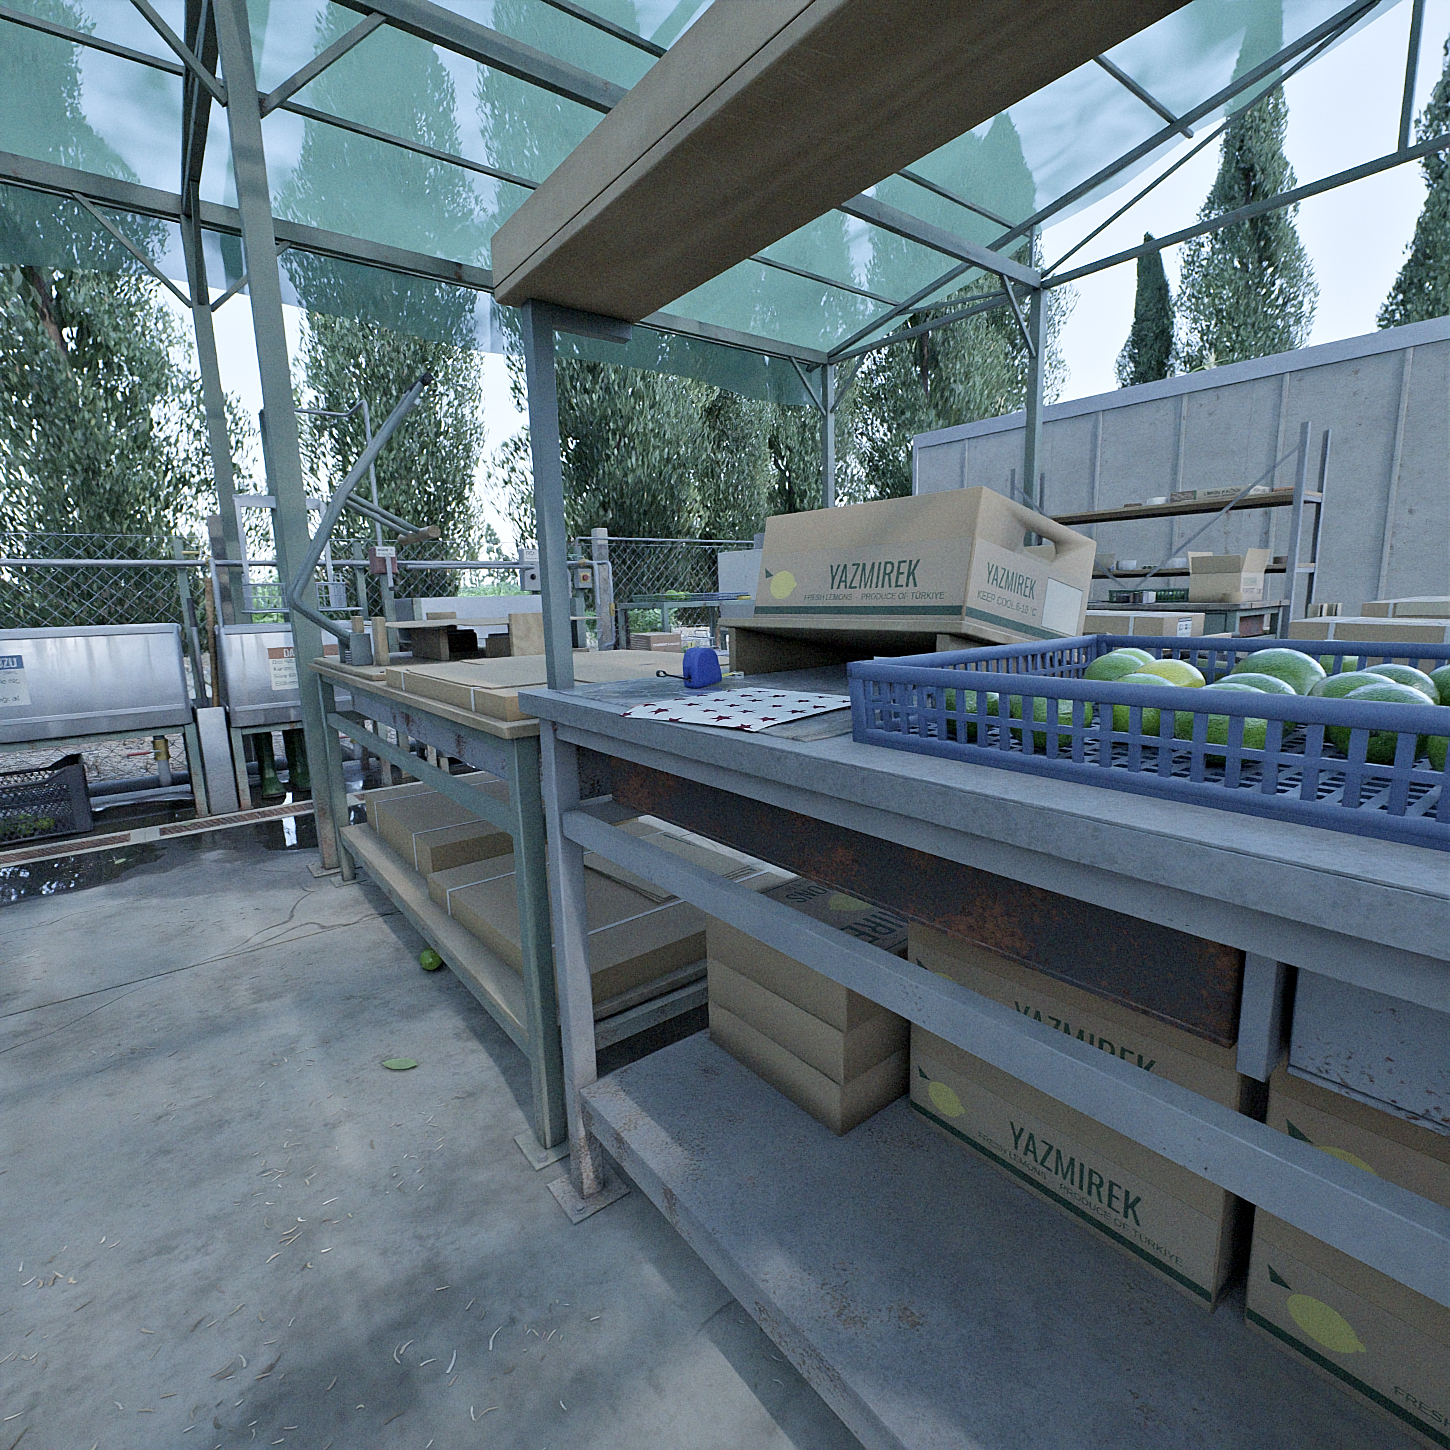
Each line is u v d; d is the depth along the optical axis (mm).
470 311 4931
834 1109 1037
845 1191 945
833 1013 1021
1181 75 3964
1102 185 4776
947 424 10168
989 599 926
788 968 1081
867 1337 760
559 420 7847
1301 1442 657
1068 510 6055
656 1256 1087
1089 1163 862
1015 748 589
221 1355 961
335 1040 1647
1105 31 532
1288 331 10950
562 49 3276
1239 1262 807
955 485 6845
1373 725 372
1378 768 375
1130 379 12564
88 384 5750
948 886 648
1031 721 521
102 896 2513
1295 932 382
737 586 5671
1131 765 471
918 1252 855
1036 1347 745
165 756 3339
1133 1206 826
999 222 5001
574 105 3559
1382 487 4531
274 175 3707
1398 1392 660
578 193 792
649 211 764
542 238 866
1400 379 4409
